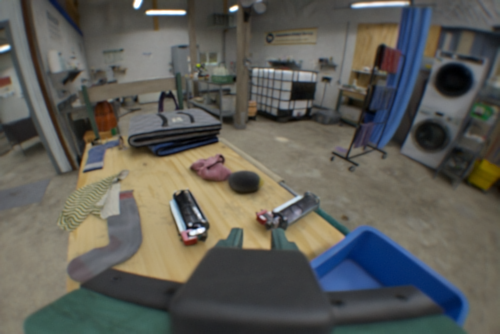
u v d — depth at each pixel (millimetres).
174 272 395
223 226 512
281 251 58
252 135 3313
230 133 3404
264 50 5993
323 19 3691
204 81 3608
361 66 3484
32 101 1774
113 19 4545
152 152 907
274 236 160
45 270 1156
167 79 1060
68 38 2821
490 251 955
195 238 425
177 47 5268
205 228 442
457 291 187
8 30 1221
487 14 1058
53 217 1656
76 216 532
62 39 2413
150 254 436
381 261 322
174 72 6167
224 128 3637
